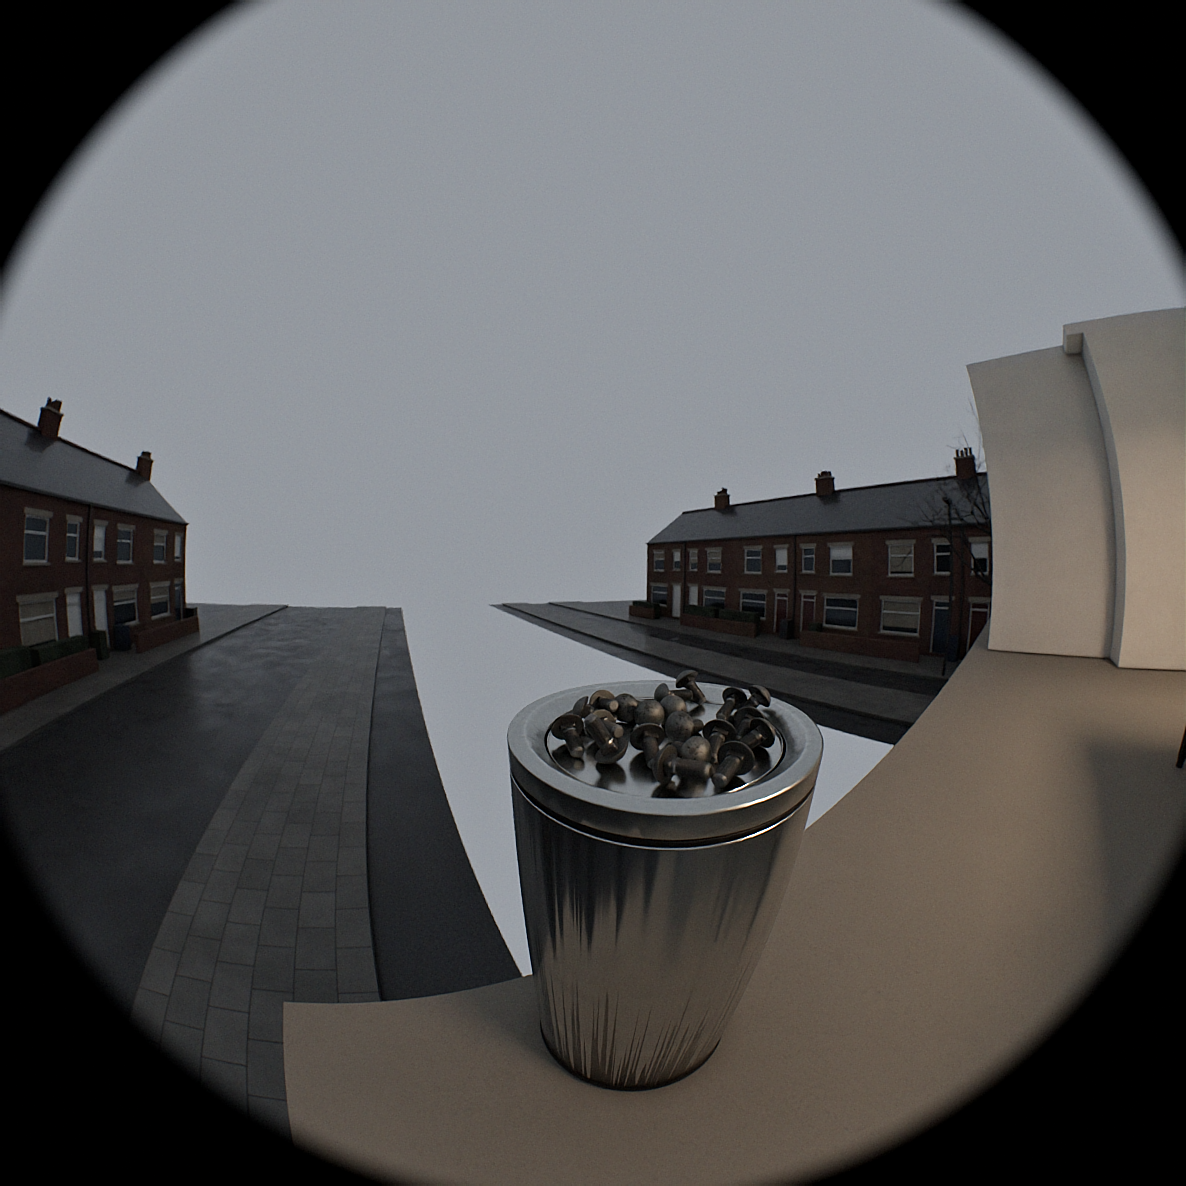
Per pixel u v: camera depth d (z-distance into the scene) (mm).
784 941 476
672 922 201
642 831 207
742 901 208
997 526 2308
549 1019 255
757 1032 273
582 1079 209
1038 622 1896
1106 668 1083
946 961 254
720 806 206
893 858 623
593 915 217
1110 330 793
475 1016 324
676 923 201
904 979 267
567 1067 229
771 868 218
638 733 319
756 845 209
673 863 203
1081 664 1337
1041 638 1851
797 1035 243
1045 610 1842
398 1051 208
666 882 203
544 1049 273
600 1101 172
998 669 1811
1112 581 1232
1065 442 1602
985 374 2232
